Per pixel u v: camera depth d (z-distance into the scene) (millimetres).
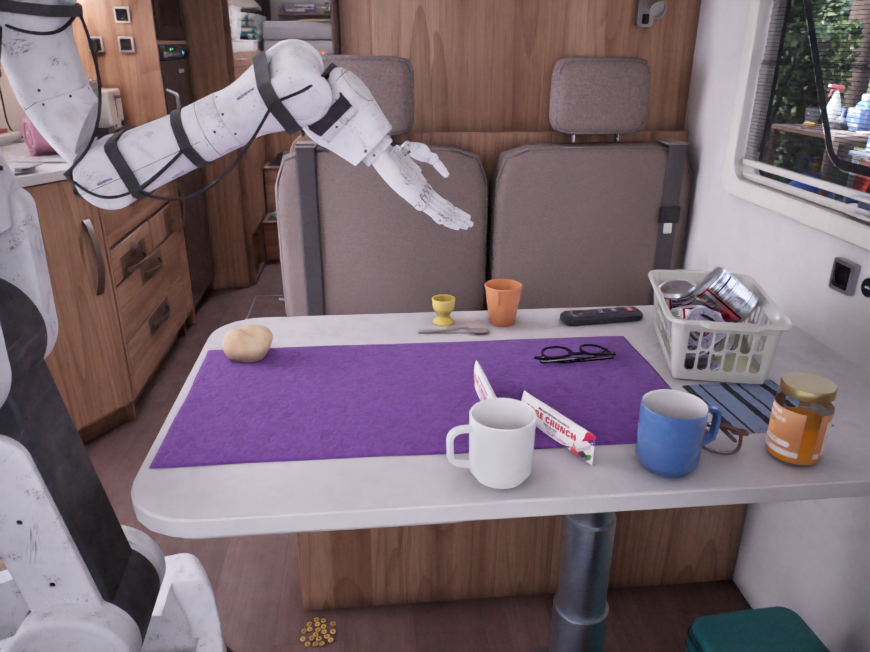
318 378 1122
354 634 1574
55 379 2128
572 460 908
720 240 1744
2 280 833
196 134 950
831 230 1295
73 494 874
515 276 1900
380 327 1331
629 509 850
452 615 1628
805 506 1435
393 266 1852
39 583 869
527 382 1113
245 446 931
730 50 1665
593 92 1737
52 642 864
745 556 1677
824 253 1347
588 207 1846
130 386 2392
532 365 1172
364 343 1259
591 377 1131
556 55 1815
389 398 1060
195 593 1193
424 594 1656
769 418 1011
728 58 1676
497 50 1795
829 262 1334
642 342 1271
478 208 1816
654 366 1176
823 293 1355
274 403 1043
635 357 1205
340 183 1754
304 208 1765
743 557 1686
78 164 950
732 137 1632
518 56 1806
